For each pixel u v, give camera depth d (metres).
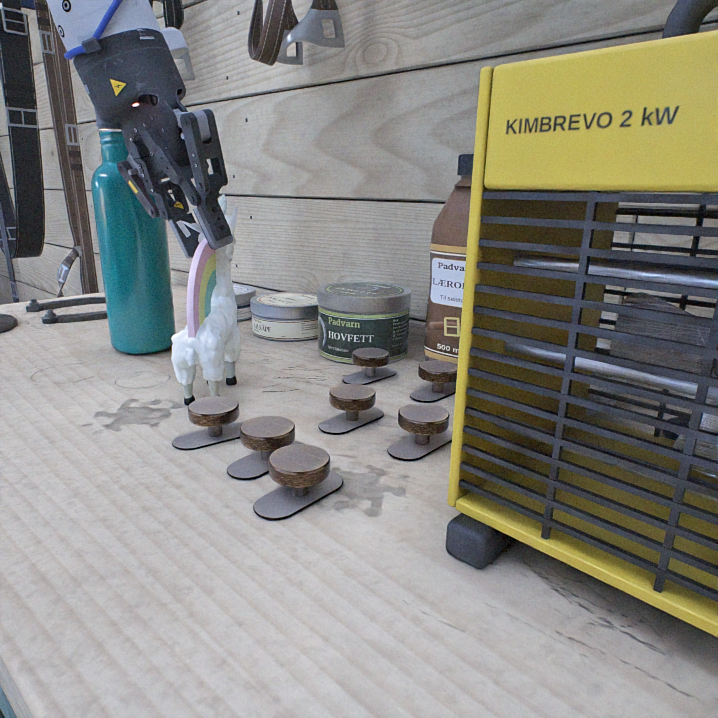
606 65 0.198
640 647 0.232
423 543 0.298
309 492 0.341
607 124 0.201
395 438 0.422
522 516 0.278
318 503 0.334
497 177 0.237
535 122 0.220
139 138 0.460
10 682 0.221
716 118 0.178
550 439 0.247
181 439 0.411
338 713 0.200
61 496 0.337
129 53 0.412
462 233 0.500
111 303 0.598
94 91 0.425
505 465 0.267
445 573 0.275
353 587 0.264
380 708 0.203
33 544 0.292
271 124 0.800
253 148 0.838
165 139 0.440
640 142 0.195
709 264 0.190
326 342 0.608
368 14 0.646
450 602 0.255
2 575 0.268
